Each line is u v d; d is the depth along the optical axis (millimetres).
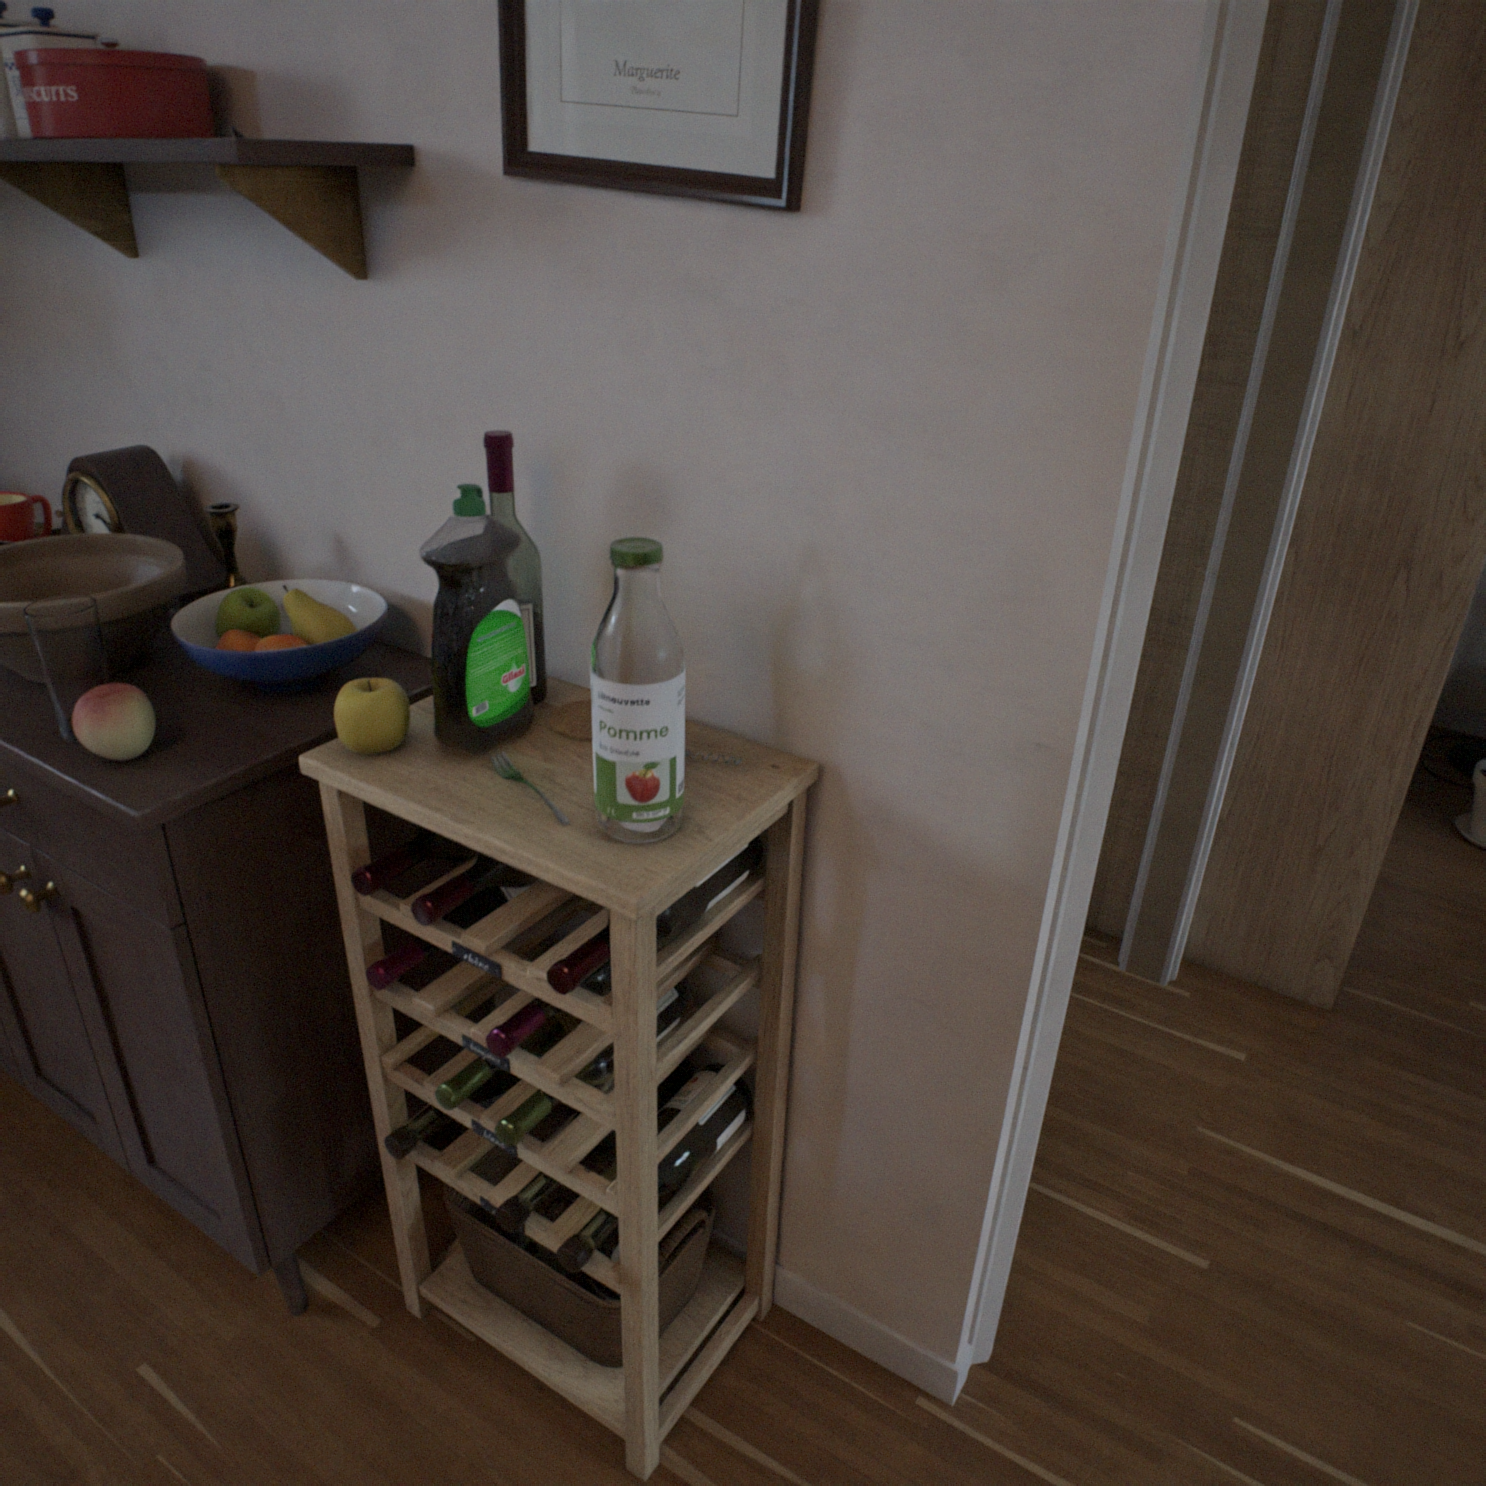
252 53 1272
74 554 1483
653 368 1130
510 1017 1156
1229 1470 1390
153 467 1572
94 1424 1394
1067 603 983
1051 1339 1549
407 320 1292
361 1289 1586
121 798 1126
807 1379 1488
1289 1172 1826
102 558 1491
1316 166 1611
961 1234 1344
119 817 1123
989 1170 1281
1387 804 1991
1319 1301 1610
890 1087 1319
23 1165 1754
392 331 1311
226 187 1378
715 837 1040
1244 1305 1603
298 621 1341
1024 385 934
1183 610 2060
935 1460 1395
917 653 1085
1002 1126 1246
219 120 1342
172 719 1287
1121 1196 1775
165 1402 1425
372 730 1135
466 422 1300
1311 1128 1913
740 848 1119
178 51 1337
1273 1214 1749
